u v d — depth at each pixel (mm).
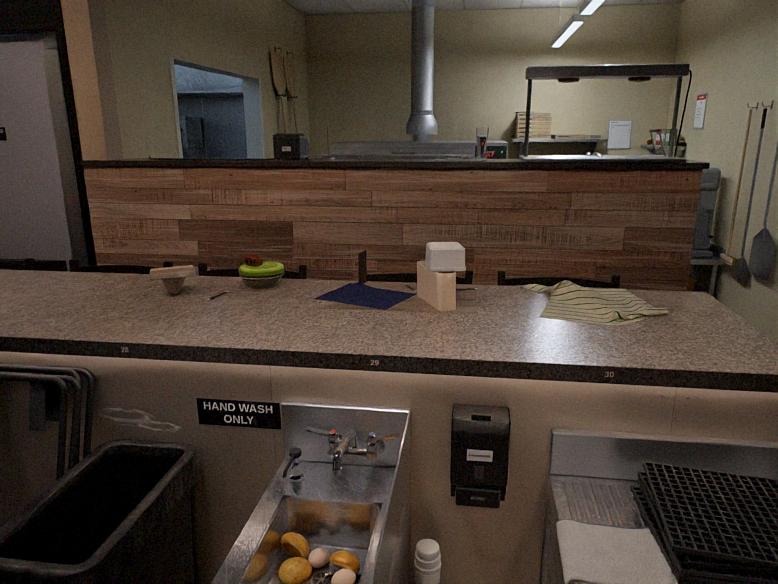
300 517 1467
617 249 2992
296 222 3190
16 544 1318
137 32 3499
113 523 1669
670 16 6270
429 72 5745
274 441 1639
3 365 1651
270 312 1825
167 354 1564
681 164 2824
